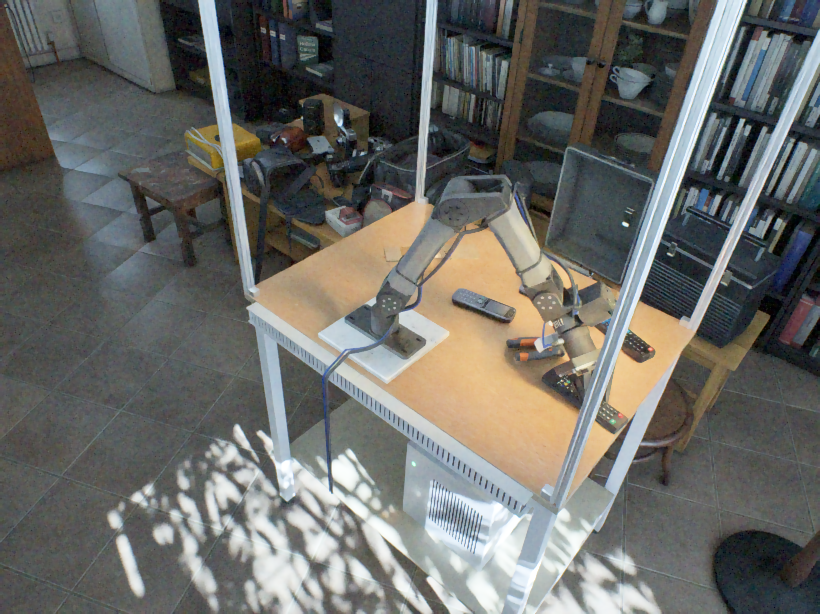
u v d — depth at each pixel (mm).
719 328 1925
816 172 2261
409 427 1168
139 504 1950
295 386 2385
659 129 2451
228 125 1186
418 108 3425
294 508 1965
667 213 676
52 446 2105
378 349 1292
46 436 2137
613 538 1939
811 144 2264
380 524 1685
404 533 1667
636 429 1631
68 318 2631
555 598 1777
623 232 2249
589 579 1828
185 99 4680
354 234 1671
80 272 2892
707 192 2565
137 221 3272
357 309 1378
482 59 3004
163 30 4566
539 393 1234
